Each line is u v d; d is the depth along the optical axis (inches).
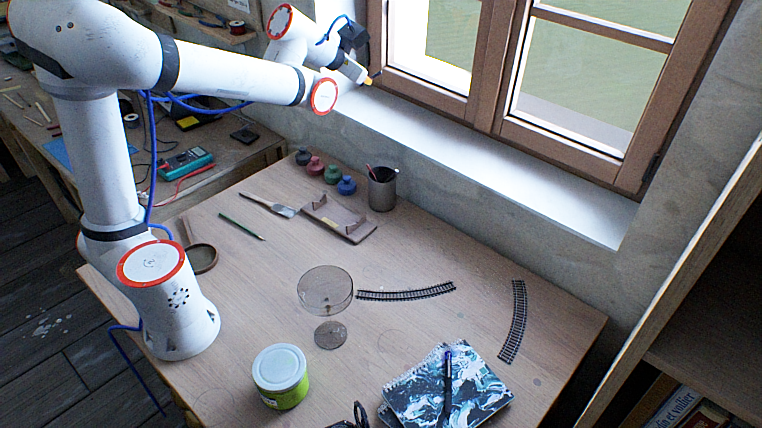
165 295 33.08
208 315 38.67
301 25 38.67
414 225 49.02
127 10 78.91
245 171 63.50
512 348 38.32
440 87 51.73
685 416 28.23
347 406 34.59
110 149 31.47
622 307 40.46
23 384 70.78
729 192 18.44
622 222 41.12
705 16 31.93
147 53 25.69
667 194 32.90
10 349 75.07
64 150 61.10
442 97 51.10
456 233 48.24
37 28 25.61
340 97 56.74
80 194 33.04
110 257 34.56
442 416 33.23
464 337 39.12
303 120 59.66
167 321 34.73
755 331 26.41
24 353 74.58
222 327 39.43
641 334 24.81
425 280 43.57
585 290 42.20
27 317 79.56
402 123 52.60
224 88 30.51
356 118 53.22
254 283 42.96
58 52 24.95
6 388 70.27
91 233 33.95
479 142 50.04
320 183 53.92
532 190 44.19
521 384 36.11
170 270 32.98
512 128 47.02
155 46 26.03
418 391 34.43
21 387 70.43
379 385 35.85
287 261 45.01
